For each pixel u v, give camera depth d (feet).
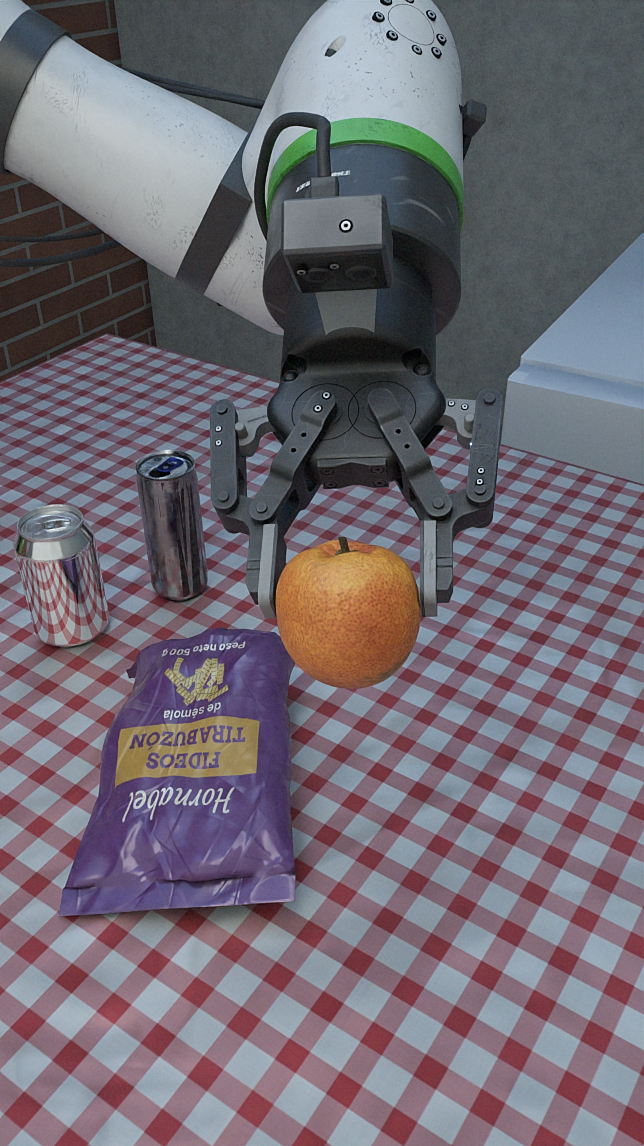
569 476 3.533
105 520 3.322
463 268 7.090
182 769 2.171
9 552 3.170
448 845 2.198
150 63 7.656
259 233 1.925
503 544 3.180
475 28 6.196
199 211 1.951
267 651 2.414
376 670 1.306
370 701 2.583
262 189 1.663
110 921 2.047
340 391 1.481
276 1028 1.853
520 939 2.003
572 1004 1.887
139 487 2.731
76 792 2.336
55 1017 1.876
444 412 1.466
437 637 2.796
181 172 1.927
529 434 4.309
